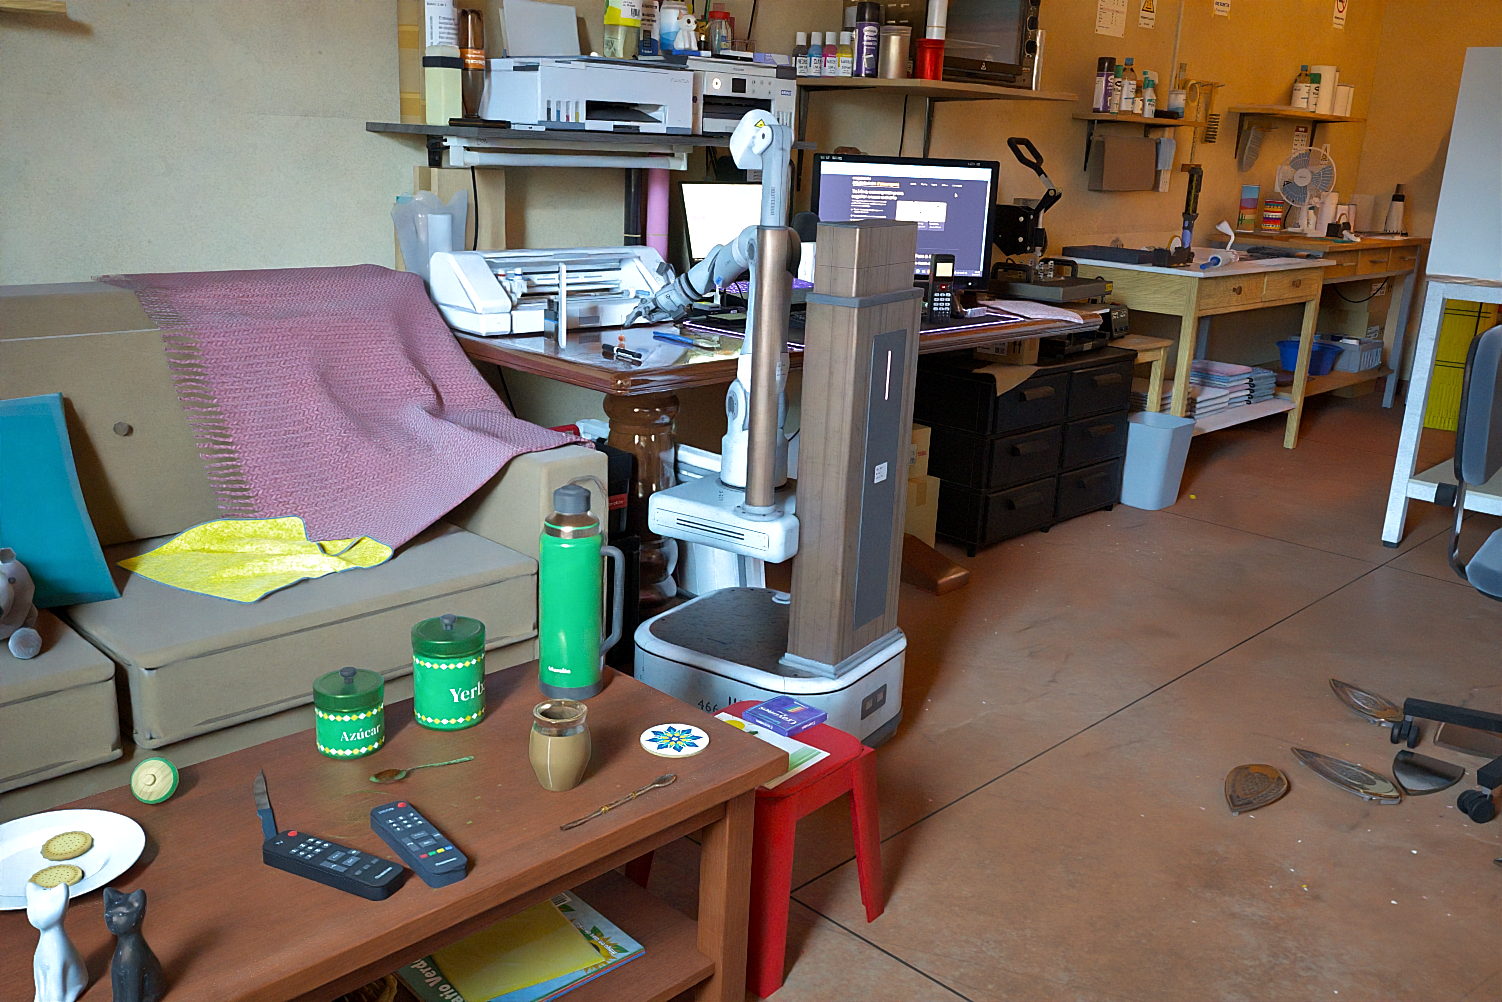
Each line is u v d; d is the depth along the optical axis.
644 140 2.860
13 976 1.187
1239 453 5.415
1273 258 5.237
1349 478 5.076
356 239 2.885
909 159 3.569
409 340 2.584
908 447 2.456
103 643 1.898
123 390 2.221
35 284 2.360
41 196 2.413
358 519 2.332
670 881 2.139
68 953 1.148
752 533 2.313
